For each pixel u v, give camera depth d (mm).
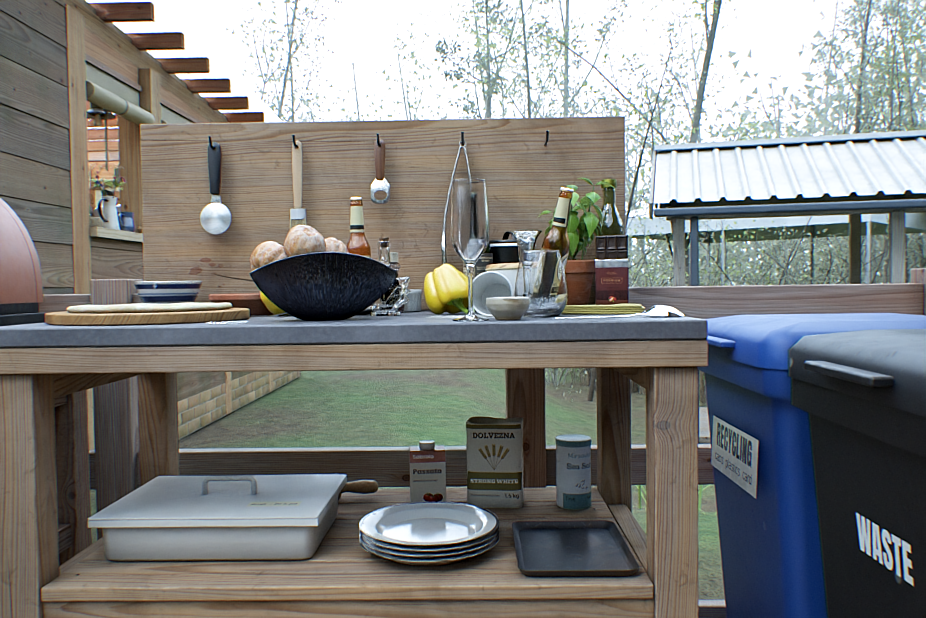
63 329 1195
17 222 1718
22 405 1212
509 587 1208
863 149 7351
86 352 1197
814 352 1074
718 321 1580
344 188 1760
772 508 1331
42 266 3477
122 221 4539
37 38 3463
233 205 1766
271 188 1764
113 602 1229
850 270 8145
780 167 7214
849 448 1025
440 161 1754
